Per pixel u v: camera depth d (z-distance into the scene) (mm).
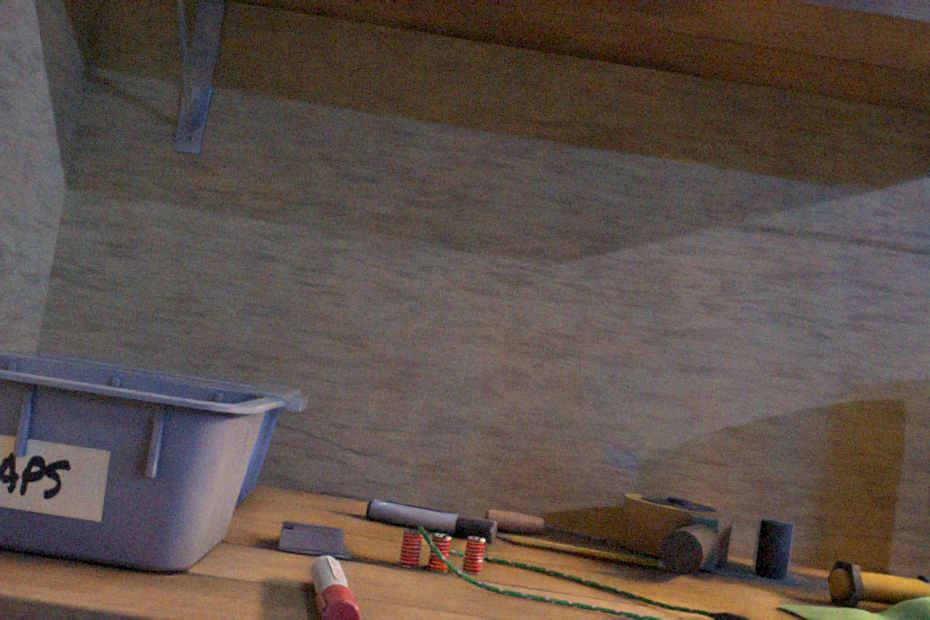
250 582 643
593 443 1104
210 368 1098
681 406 1109
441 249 1114
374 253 1112
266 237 1110
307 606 602
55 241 1101
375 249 1112
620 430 1105
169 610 548
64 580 576
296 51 1125
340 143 1119
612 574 871
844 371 1117
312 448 1095
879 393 1116
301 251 1110
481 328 1109
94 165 1110
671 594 817
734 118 1133
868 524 1106
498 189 1120
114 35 1121
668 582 872
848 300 1122
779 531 967
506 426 1102
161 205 1109
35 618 529
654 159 1127
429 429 1100
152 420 614
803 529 1103
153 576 616
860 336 1120
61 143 1076
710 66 1091
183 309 1102
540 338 1110
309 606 602
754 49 1020
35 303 1072
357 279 1109
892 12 889
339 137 1120
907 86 1058
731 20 954
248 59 1123
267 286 1106
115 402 613
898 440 1113
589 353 1110
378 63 1127
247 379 1098
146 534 618
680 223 1123
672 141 1129
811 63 1034
